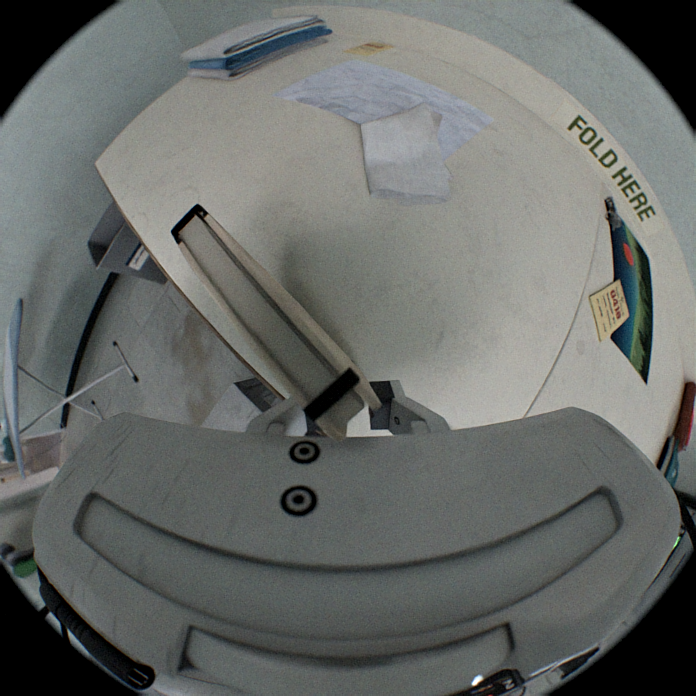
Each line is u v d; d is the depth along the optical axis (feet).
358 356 0.658
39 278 1.781
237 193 0.707
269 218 0.694
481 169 0.685
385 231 0.678
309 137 0.715
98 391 3.747
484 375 0.641
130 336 3.778
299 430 0.319
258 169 0.712
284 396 0.660
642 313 0.611
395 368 0.652
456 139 0.697
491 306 0.653
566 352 0.631
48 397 2.855
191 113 0.776
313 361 0.199
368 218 0.682
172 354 3.707
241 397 1.206
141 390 3.697
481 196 0.677
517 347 0.642
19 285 1.304
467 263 0.664
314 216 0.689
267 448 0.191
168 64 1.217
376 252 0.674
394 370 0.652
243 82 0.780
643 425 0.566
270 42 0.619
